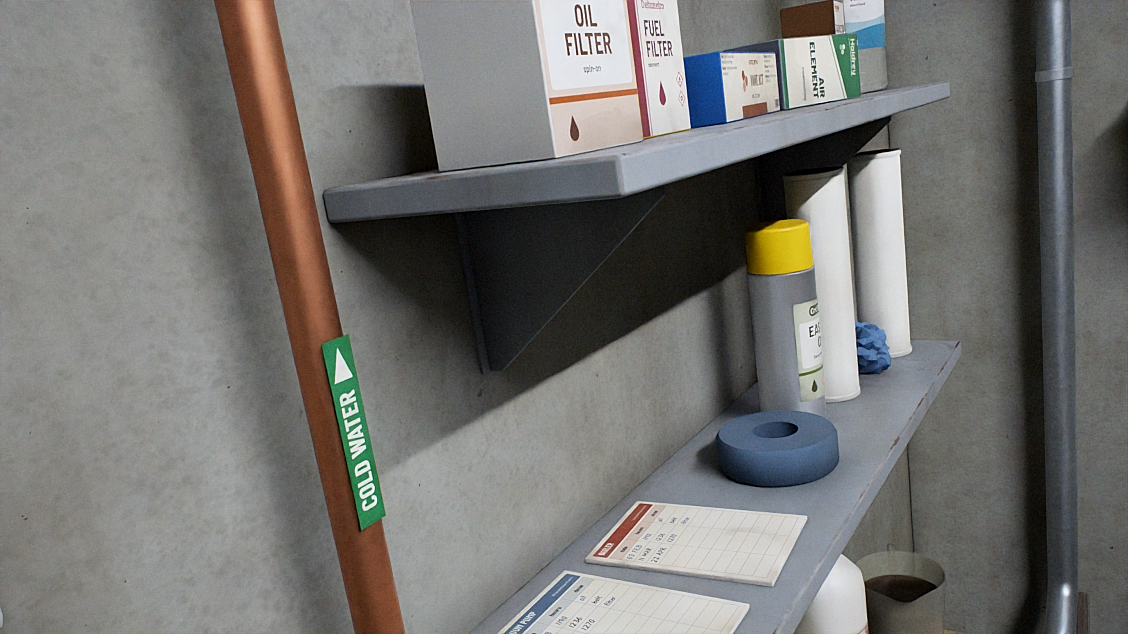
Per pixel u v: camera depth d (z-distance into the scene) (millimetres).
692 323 916
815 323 867
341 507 448
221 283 452
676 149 442
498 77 450
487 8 442
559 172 414
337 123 516
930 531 1744
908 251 1623
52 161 382
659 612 599
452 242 601
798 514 716
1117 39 1368
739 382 1022
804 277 851
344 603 523
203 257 444
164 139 426
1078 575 1613
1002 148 1494
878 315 1067
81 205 393
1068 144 1378
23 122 373
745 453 775
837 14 911
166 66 426
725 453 795
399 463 560
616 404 787
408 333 566
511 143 456
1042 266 1444
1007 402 1600
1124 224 1428
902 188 1600
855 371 960
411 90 567
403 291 562
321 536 508
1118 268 1449
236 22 395
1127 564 1563
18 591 372
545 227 571
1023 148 1477
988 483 1657
